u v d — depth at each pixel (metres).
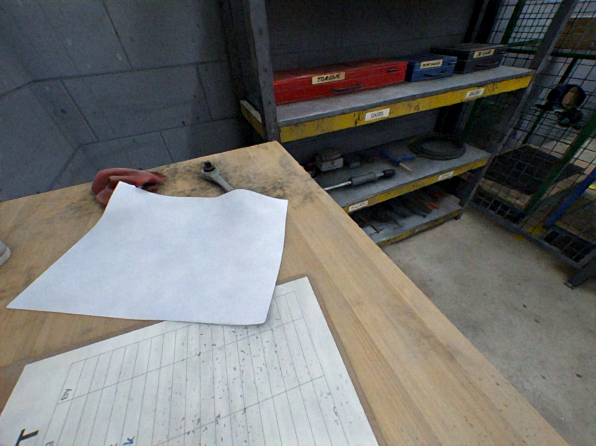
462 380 0.190
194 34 0.788
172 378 0.196
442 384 0.188
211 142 1.016
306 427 0.169
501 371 0.937
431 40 1.172
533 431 0.165
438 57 0.971
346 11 0.938
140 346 0.217
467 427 0.169
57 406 0.185
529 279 1.241
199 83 0.874
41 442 0.170
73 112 0.776
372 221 1.463
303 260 0.289
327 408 0.177
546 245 1.260
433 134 1.437
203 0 0.749
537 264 1.309
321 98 0.834
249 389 0.188
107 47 0.722
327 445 0.162
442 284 1.242
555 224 1.288
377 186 1.094
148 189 0.406
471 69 1.030
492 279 1.251
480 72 1.034
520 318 1.091
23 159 0.557
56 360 0.211
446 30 1.174
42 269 0.297
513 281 1.236
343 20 0.952
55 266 0.299
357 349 0.211
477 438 0.164
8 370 0.208
